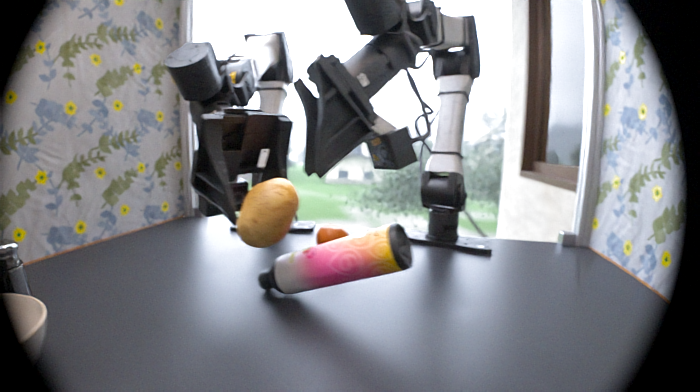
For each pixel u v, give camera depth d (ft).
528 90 4.574
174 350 0.923
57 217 1.675
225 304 1.236
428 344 0.992
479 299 1.297
